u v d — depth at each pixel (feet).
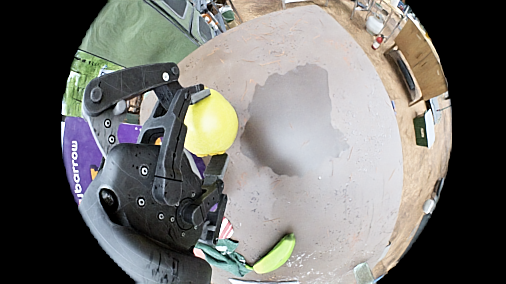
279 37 0.738
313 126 0.635
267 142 0.700
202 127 0.322
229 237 0.707
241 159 0.734
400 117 2.409
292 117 0.672
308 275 0.443
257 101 0.739
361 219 0.452
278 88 0.709
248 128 0.739
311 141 0.631
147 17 0.450
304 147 0.639
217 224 0.262
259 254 0.622
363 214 0.456
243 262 0.620
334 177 0.570
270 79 0.728
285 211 0.626
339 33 0.604
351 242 0.426
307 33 0.680
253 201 0.688
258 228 0.657
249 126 0.738
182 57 1.273
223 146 0.390
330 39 0.627
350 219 0.485
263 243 0.630
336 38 0.613
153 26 0.603
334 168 0.577
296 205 0.613
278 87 0.710
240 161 0.735
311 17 0.676
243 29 0.840
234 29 0.869
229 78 0.814
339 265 0.377
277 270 0.547
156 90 0.177
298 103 0.669
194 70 0.937
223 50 0.866
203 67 0.906
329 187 0.571
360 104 0.555
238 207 0.711
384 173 0.451
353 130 0.561
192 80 0.927
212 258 0.641
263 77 0.742
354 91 0.571
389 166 0.441
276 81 0.716
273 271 0.554
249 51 0.793
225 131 0.366
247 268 0.575
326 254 0.470
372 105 0.525
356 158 0.540
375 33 2.469
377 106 0.511
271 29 0.764
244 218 0.692
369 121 0.529
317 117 0.632
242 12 4.947
